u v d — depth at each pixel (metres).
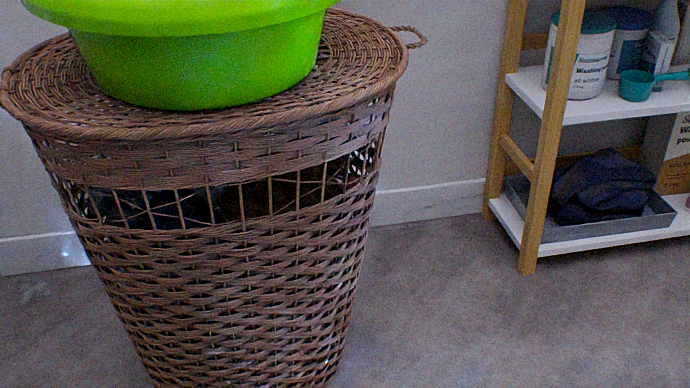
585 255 1.461
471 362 1.215
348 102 0.796
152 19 0.644
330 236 0.936
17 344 1.256
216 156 0.781
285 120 0.765
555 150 1.246
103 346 1.251
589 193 1.397
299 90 0.816
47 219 1.375
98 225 0.852
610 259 1.449
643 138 1.589
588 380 1.179
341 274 1.012
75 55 0.908
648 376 1.186
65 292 1.373
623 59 1.310
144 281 1.004
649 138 1.523
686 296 1.353
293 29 0.746
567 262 1.442
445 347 1.245
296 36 0.757
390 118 1.417
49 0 0.675
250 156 0.793
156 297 0.995
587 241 1.403
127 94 0.762
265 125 0.759
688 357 1.222
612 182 1.407
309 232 0.908
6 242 1.370
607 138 1.567
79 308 1.334
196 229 0.842
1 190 1.320
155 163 0.772
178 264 0.877
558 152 1.559
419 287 1.380
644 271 1.417
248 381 1.104
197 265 0.885
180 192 0.975
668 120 1.449
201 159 0.778
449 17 1.322
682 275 1.406
